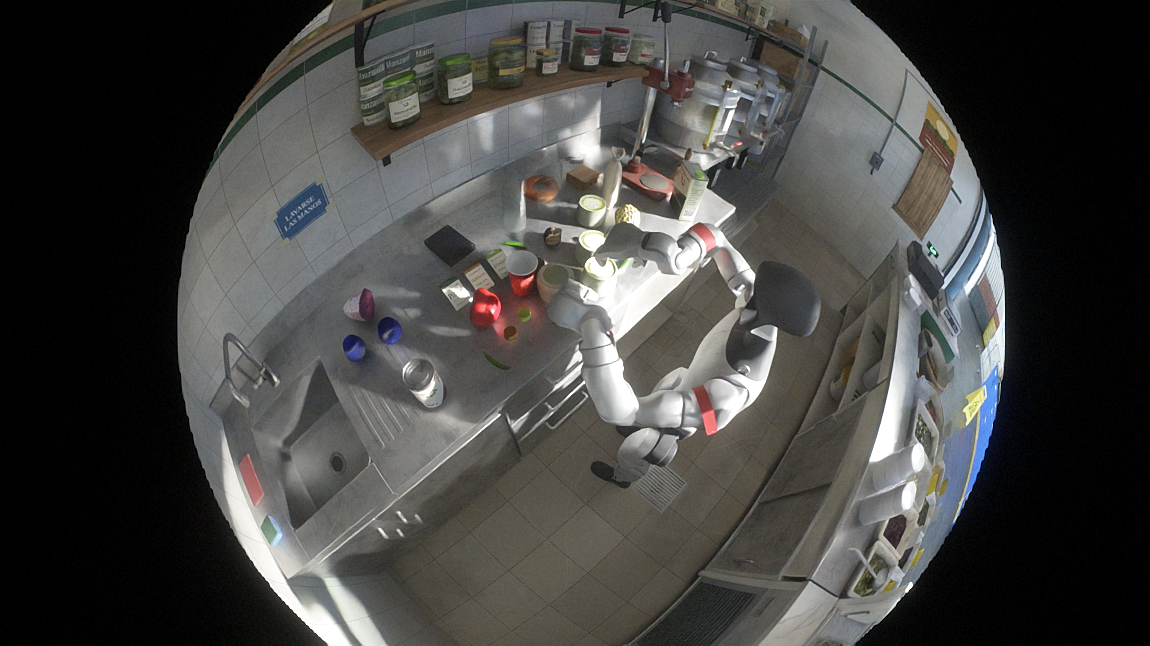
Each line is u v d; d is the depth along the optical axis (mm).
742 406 621
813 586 529
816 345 2080
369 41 403
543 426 1281
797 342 2071
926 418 807
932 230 1661
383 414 693
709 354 662
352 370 732
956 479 1376
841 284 2482
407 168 810
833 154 2190
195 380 338
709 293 2188
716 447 1651
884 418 821
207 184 184
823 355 2042
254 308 585
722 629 659
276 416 655
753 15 1087
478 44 651
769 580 728
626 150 1383
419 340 808
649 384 1807
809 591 522
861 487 690
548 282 862
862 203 2234
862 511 634
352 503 559
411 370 653
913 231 1873
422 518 921
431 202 959
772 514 1167
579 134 1253
